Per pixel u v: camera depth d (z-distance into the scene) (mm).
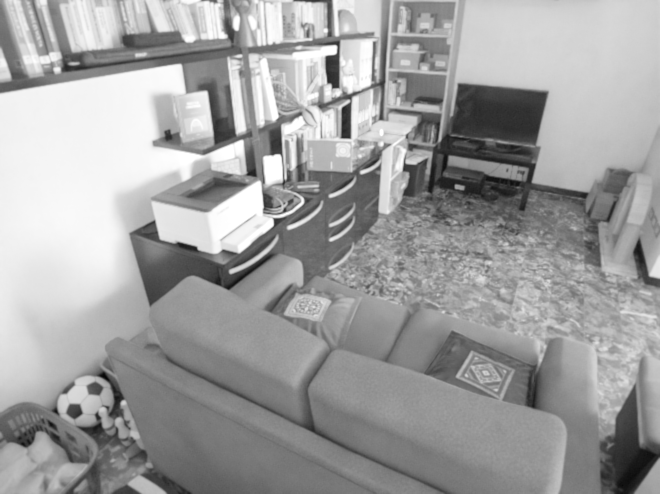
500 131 3746
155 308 1130
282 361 995
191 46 1611
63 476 1426
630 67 3303
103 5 1384
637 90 3350
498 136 3774
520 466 761
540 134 3848
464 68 3896
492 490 804
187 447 1288
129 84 1739
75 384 1715
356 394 915
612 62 3345
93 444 1442
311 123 2381
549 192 4033
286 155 2581
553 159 3893
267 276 1814
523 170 4062
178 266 1831
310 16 2361
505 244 3162
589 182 3835
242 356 1015
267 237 1950
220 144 1871
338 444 1005
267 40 2049
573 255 3024
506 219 3530
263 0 1941
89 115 1618
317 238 2434
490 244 3161
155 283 1991
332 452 948
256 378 1016
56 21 1303
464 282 2729
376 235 3280
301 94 2500
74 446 1700
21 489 1398
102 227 1790
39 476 1438
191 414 1156
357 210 2897
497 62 3743
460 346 1534
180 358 1176
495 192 3810
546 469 750
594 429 1165
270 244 1989
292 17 2252
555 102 3671
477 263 2929
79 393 1684
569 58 3472
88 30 1357
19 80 1102
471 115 3801
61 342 1742
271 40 2076
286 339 1046
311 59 2464
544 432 808
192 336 1072
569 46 3434
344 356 1003
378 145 3075
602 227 3324
